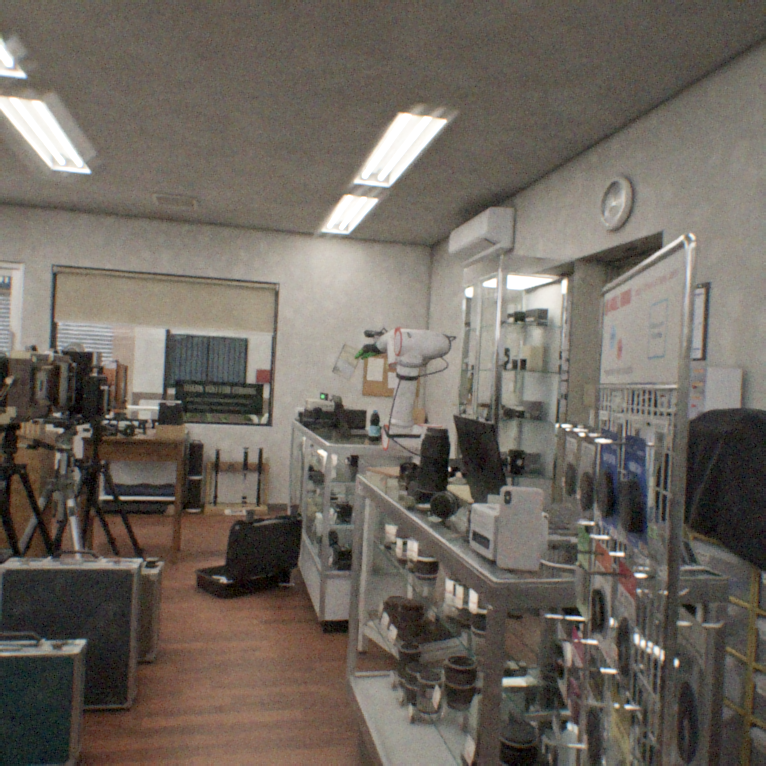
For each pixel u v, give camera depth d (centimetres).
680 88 295.1
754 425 212.7
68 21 264.7
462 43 266.0
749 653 198.6
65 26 268.8
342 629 331.4
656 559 73.9
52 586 240.3
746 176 257.7
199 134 383.0
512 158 396.0
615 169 347.0
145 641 285.4
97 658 243.2
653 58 270.0
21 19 265.1
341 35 264.7
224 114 351.5
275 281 624.7
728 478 209.0
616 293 100.2
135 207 563.8
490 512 123.9
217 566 403.7
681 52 264.2
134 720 238.2
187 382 619.8
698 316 278.6
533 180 435.6
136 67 302.0
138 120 366.3
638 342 86.8
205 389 623.4
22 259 577.3
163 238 602.4
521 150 381.9
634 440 75.4
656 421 76.5
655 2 231.5
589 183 371.9
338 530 420.9
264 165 433.3
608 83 293.8
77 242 586.7
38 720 205.4
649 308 82.6
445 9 242.5
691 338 68.9
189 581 399.3
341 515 335.9
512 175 427.6
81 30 271.3
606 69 281.2
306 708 253.2
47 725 205.9
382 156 425.3
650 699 73.5
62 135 424.8
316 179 458.0
